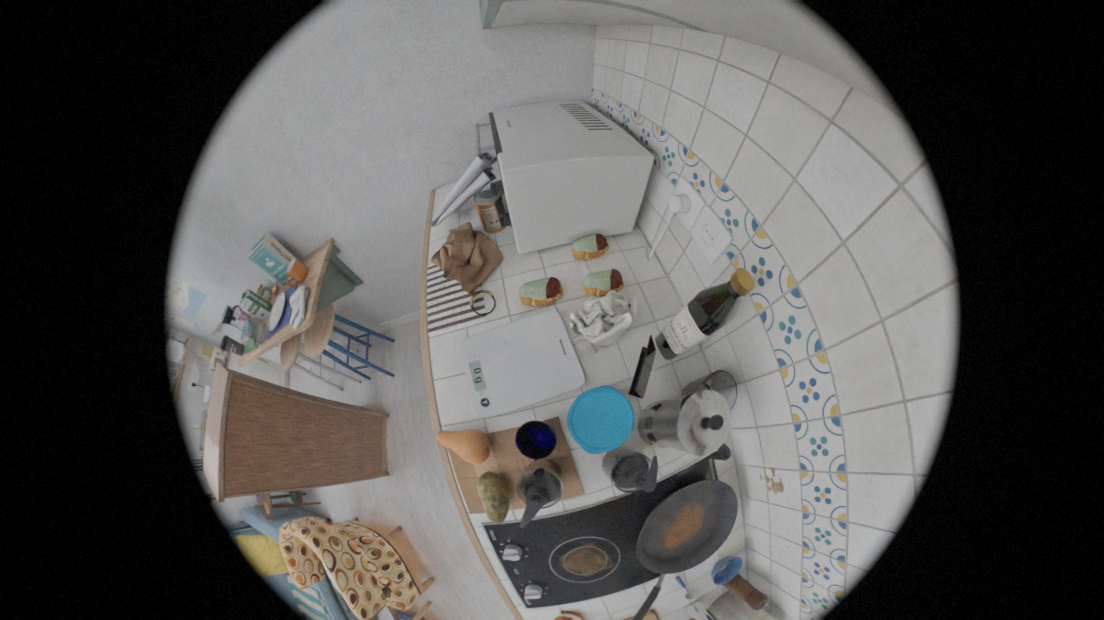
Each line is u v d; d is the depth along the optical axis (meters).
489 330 0.483
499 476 0.364
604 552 0.305
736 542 0.272
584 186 0.419
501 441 0.409
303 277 0.549
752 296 0.304
